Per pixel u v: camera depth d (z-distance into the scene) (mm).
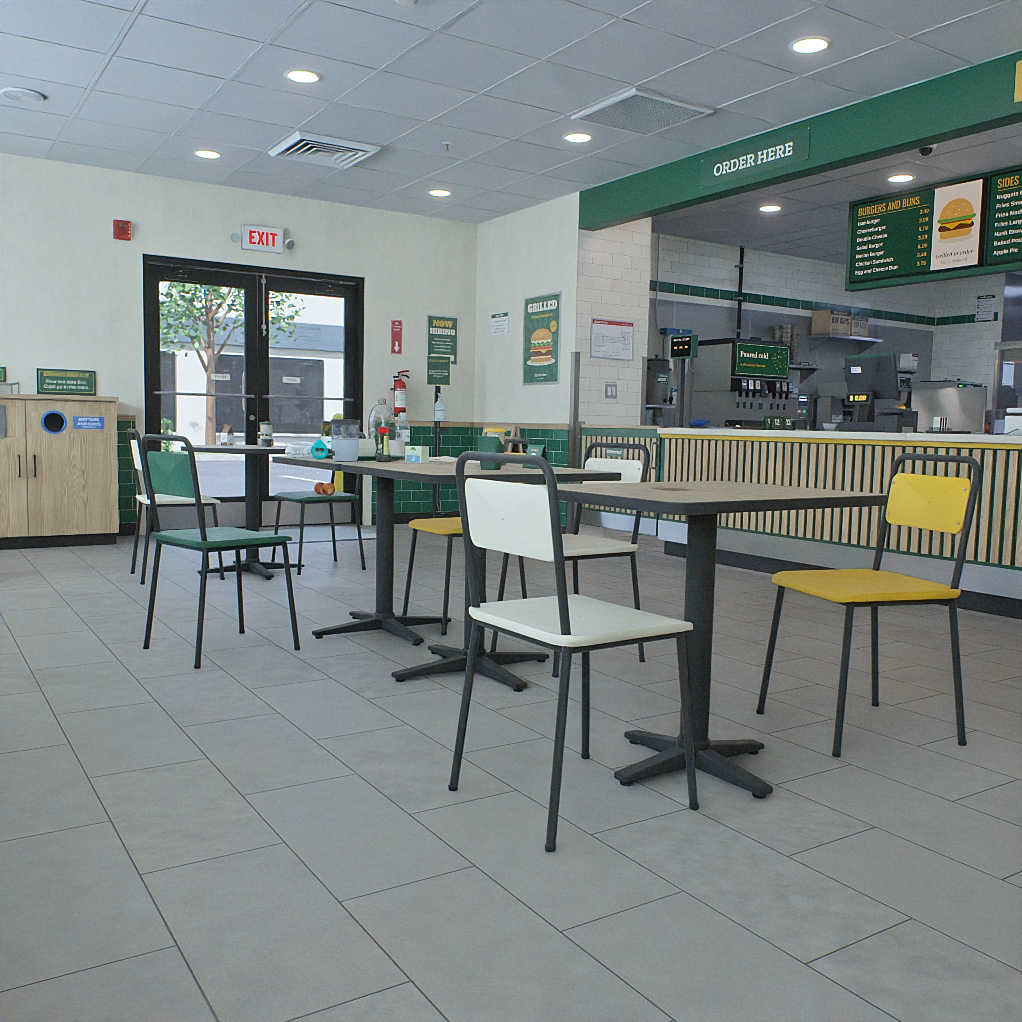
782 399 10135
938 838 2148
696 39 4498
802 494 2392
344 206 8059
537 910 1794
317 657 3684
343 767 2517
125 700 3071
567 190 7443
